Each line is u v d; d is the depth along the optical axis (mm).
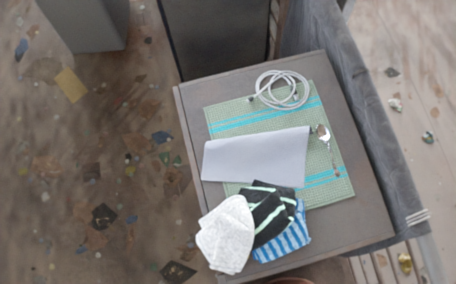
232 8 1599
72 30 2042
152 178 1994
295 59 1115
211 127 1051
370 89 993
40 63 2278
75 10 1884
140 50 2267
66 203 1968
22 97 2203
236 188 990
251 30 1783
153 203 1949
